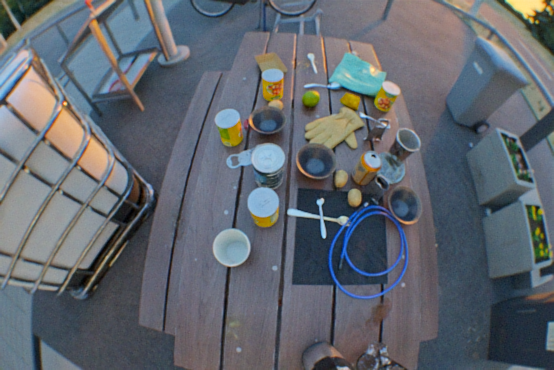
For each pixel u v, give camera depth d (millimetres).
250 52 945
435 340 1055
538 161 1756
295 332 511
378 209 651
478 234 1352
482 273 1224
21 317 856
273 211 535
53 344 855
